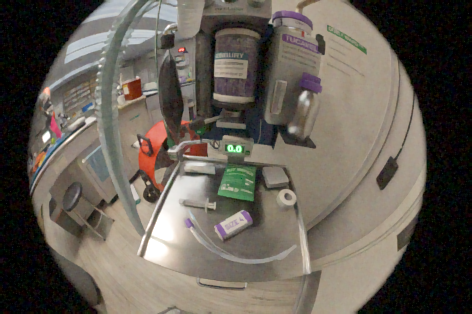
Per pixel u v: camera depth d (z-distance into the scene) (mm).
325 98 316
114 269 450
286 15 98
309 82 139
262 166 441
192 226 251
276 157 544
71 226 392
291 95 196
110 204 969
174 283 555
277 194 346
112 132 69
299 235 242
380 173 251
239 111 259
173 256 199
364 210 320
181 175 388
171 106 221
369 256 150
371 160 322
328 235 551
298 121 182
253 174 395
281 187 367
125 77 3809
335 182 487
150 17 822
